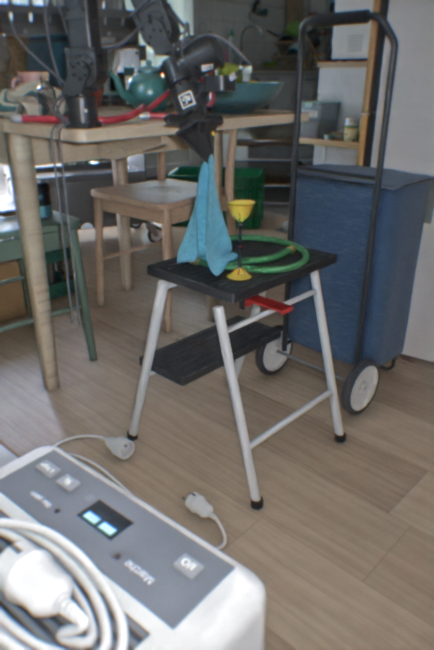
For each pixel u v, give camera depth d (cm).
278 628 94.6
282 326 169.4
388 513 119.2
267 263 121.6
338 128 326.4
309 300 159.5
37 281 150.8
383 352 153.7
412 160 164.4
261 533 113.9
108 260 279.9
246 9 529.4
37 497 51.3
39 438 143.3
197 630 39.5
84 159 151.7
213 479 128.9
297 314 164.6
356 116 316.8
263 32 554.0
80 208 283.0
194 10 482.8
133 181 289.5
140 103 159.3
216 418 151.7
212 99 141.7
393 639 92.9
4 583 39.7
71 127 114.2
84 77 108.6
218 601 41.5
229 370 113.2
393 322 152.8
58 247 162.5
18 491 52.1
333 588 101.9
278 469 132.2
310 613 97.2
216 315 110.7
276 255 122.9
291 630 94.2
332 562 107.2
